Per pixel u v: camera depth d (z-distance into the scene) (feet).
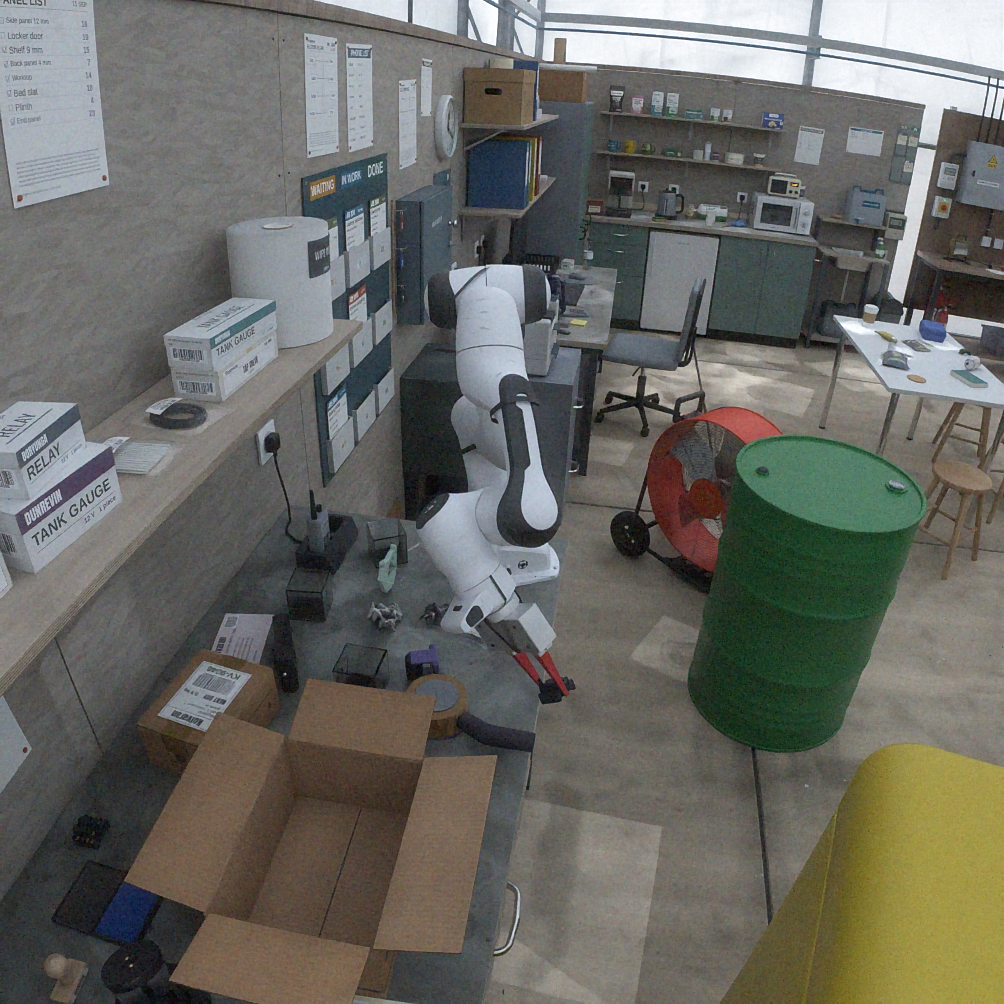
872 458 7.583
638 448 13.934
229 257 4.388
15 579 2.454
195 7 3.720
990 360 20.339
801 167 18.762
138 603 4.110
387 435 8.867
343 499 7.572
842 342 14.185
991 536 11.730
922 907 1.891
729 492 9.690
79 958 2.784
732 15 18.157
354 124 6.412
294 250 4.289
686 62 19.004
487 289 3.837
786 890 6.267
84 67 2.969
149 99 3.520
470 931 3.116
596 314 12.994
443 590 5.295
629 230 18.634
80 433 2.743
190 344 3.684
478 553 3.652
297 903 3.157
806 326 20.507
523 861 6.541
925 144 18.708
